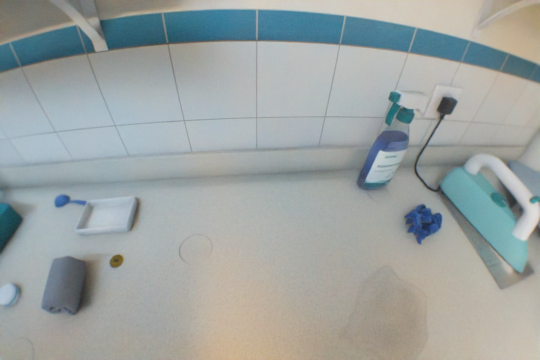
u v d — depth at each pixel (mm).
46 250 359
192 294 337
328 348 288
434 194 524
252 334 300
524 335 271
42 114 367
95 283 330
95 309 300
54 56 302
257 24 330
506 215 378
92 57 320
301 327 309
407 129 521
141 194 482
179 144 474
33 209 425
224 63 368
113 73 347
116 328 285
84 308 298
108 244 386
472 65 407
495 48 378
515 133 576
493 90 456
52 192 467
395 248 411
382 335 299
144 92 382
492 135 571
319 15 329
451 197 490
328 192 514
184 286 345
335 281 363
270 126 472
